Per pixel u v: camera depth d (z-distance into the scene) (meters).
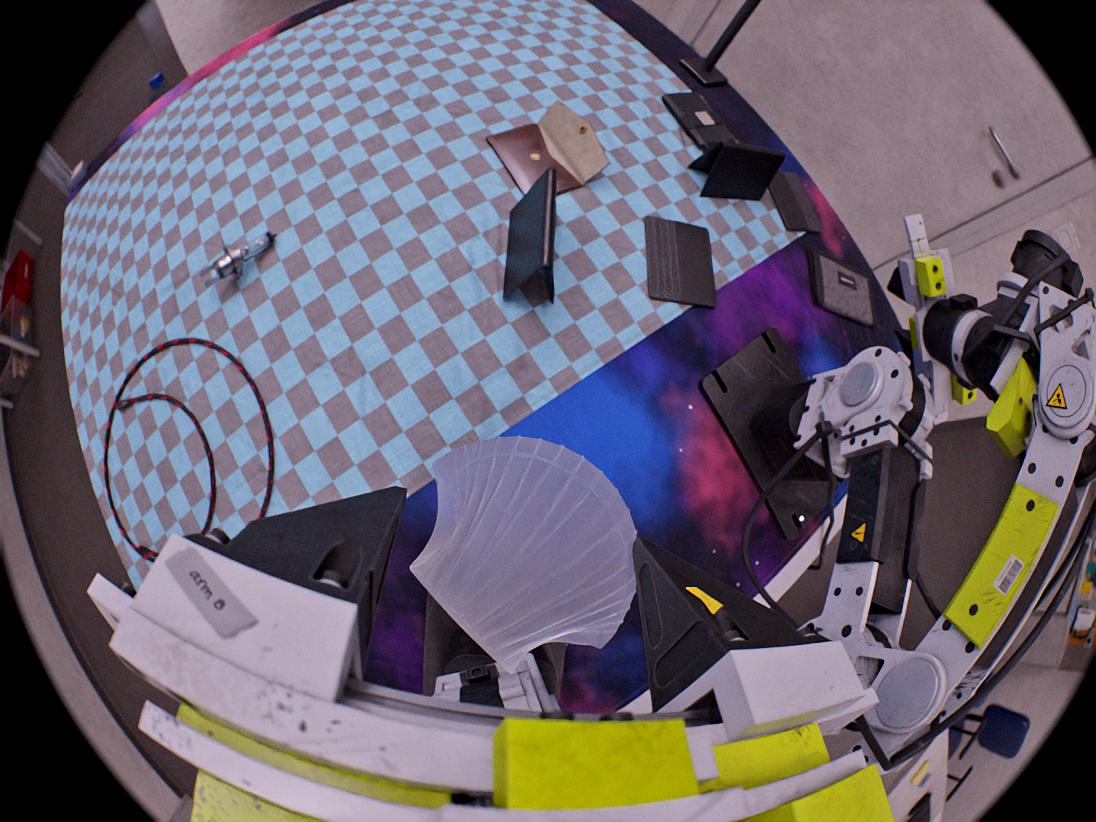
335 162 0.381
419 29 0.427
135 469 0.289
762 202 0.495
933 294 0.251
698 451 0.426
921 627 1.505
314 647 0.055
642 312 0.431
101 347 0.286
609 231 0.436
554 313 0.411
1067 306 0.111
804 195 0.516
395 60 0.412
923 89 0.662
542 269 0.414
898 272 0.310
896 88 0.743
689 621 0.102
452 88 0.423
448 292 0.391
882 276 1.237
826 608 0.242
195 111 0.338
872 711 0.152
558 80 0.456
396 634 0.341
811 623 0.247
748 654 0.083
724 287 0.460
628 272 0.434
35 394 0.723
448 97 0.420
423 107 0.411
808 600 1.348
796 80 1.031
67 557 0.711
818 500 0.443
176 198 0.328
